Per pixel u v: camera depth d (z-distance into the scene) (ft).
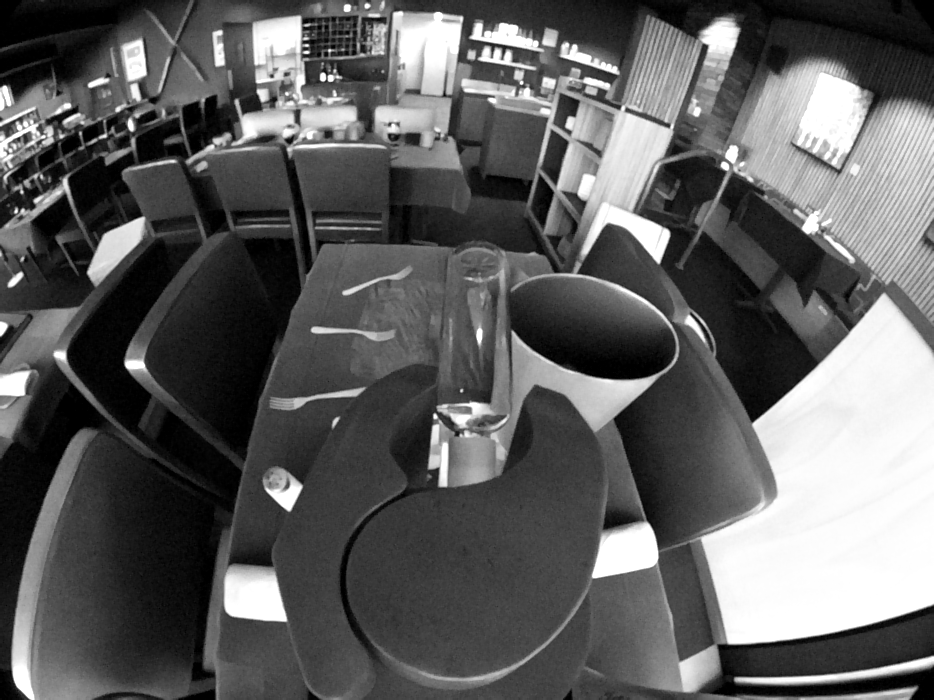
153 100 10.852
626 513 1.760
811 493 2.135
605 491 0.255
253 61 11.427
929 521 0.791
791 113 6.040
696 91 8.817
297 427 1.868
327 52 11.791
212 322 1.968
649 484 2.119
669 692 0.274
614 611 1.357
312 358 2.233
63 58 7.454
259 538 1.390
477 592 0.166
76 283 5.496
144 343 1.382
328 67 12.571
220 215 5.379
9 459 0.715
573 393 1.254
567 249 7.561
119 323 1.799
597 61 12.740
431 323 2.618
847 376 1.912
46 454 2.781
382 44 11.937
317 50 11.254
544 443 0.306
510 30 11.584
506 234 8.889
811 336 5.735
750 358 5.117
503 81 14.176
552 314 1.758
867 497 1.488
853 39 2.748
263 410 1.897
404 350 2.397
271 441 1.773
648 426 2.237
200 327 1.836
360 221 5.395
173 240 4.932
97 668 0.486
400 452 0.348
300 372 2.138
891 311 1.432
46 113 8.487
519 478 0.259
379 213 5.608
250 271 2.506
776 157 7.197
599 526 0.219
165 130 11.198
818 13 3.110
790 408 2.582
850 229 5.121
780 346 5.646
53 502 0.693
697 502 1.677
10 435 1.101
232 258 2.228
